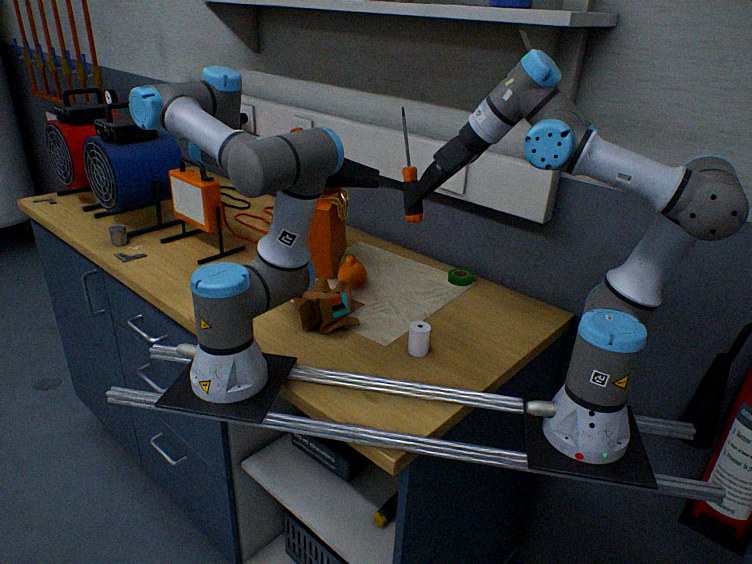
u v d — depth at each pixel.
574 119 0.753
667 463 1.232
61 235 1.577
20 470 1.932
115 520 1.768
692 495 0.795
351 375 0.992
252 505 1.468
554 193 1.200
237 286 0.841
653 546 1.324
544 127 0.697
